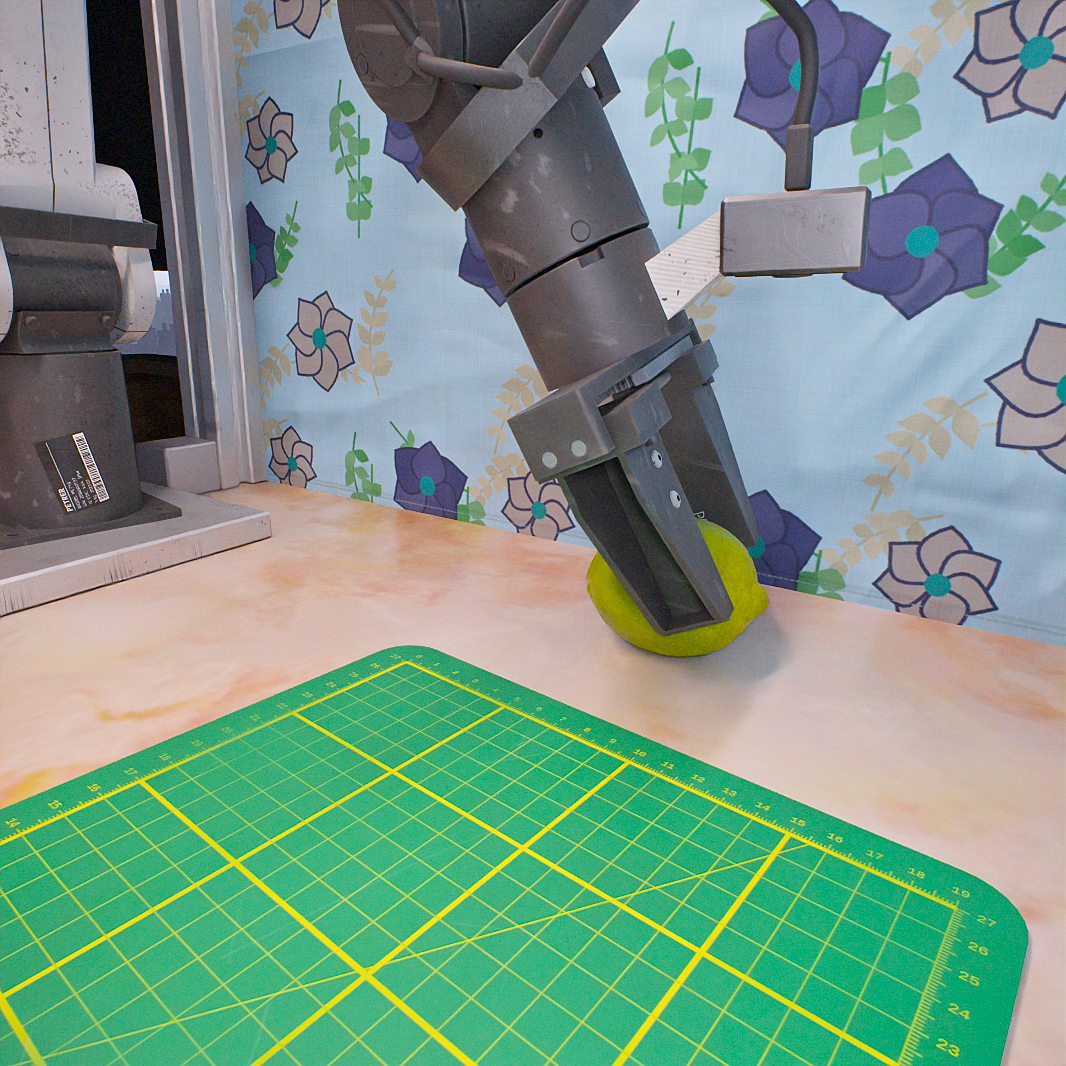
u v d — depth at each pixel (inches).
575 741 9.41
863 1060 5.47
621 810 8.14
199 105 18.89
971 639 12.92
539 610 13.68
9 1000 5.74
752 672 11.55
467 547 17.07
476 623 13.05
